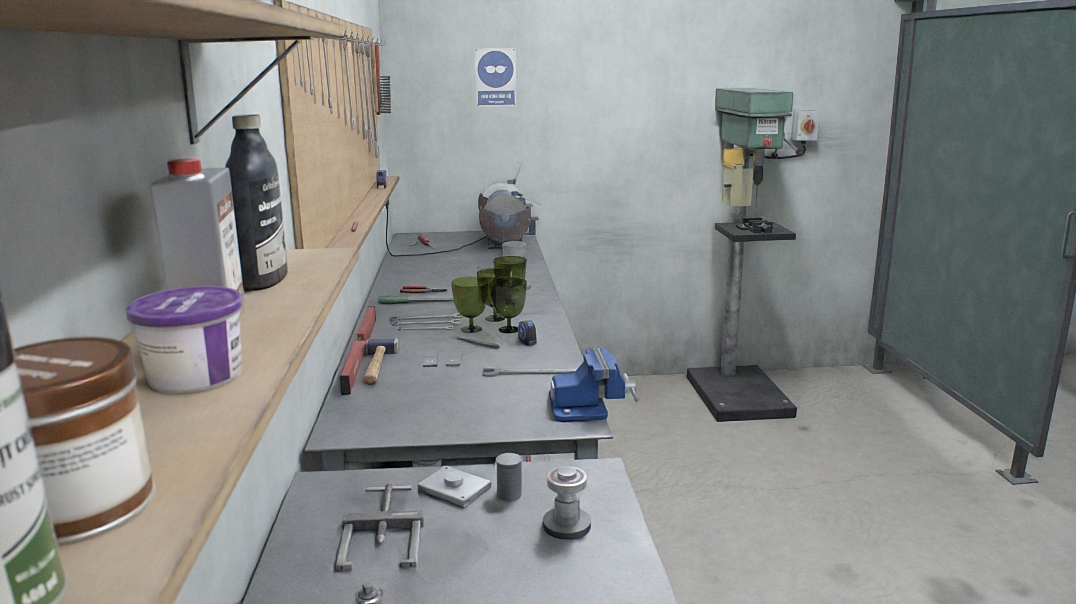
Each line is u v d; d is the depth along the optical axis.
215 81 1.268
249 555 1.363
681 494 3.131
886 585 2.548
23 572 0.420
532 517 1.477
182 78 1.118
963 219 3.384
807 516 2.957
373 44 3.096
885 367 4.352
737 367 4.252
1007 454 3.371
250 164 1.031
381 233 3.551
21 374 0.499
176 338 0.717
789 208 4.112
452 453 1.814
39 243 0.728
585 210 4.035
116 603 0.446
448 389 2.061
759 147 3.522
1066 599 2.437
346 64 2.439
